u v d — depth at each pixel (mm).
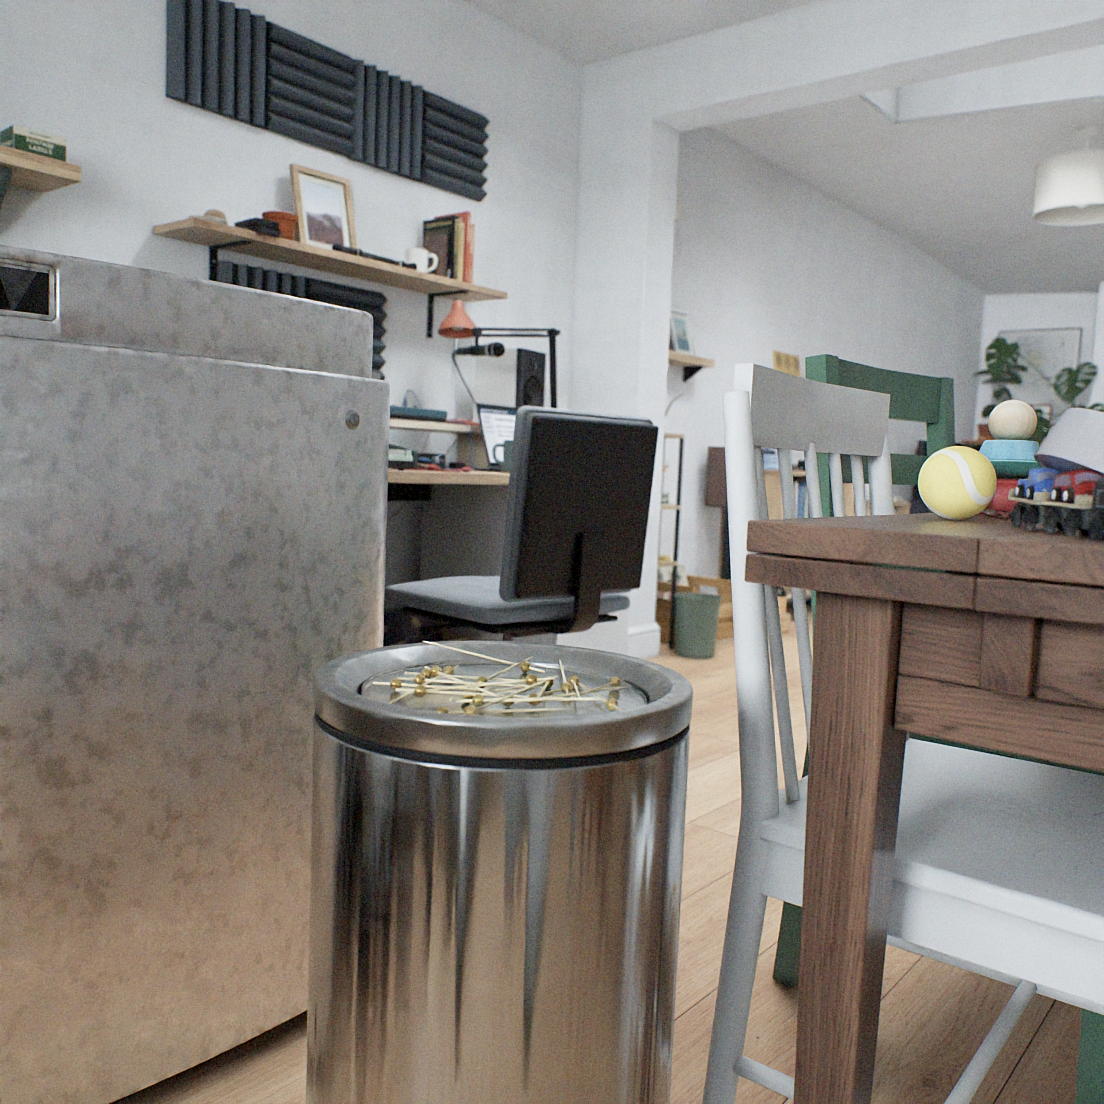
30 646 1012
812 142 4805
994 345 7738
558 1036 680
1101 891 791
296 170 2904
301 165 2919
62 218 2459
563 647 928
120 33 2529
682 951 1602
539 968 671
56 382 1006
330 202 2995
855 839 764
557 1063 682
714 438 5022
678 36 3654
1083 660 654
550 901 668
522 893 663
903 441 7088
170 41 2617
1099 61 3859
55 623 1027
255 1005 1249
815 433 1093
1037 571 631
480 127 3529
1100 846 890
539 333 3399
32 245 2410
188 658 1135
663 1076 765
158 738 1117
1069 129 4290
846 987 775
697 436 4892
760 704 925
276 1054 1283
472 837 659
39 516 1007
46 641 1022
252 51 2805
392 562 3407
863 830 759
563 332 4014
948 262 7303
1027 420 1029
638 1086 728
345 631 1317
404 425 2975
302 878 1292
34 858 1034
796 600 1031
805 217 5588
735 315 5077
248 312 1188
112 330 1069
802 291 5641
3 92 2330
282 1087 1217
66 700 1041
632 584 2399
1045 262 6964
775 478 4935
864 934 765
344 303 3124
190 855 1159
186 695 1137
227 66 2734
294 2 2915
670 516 4765
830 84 3380
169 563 1107
